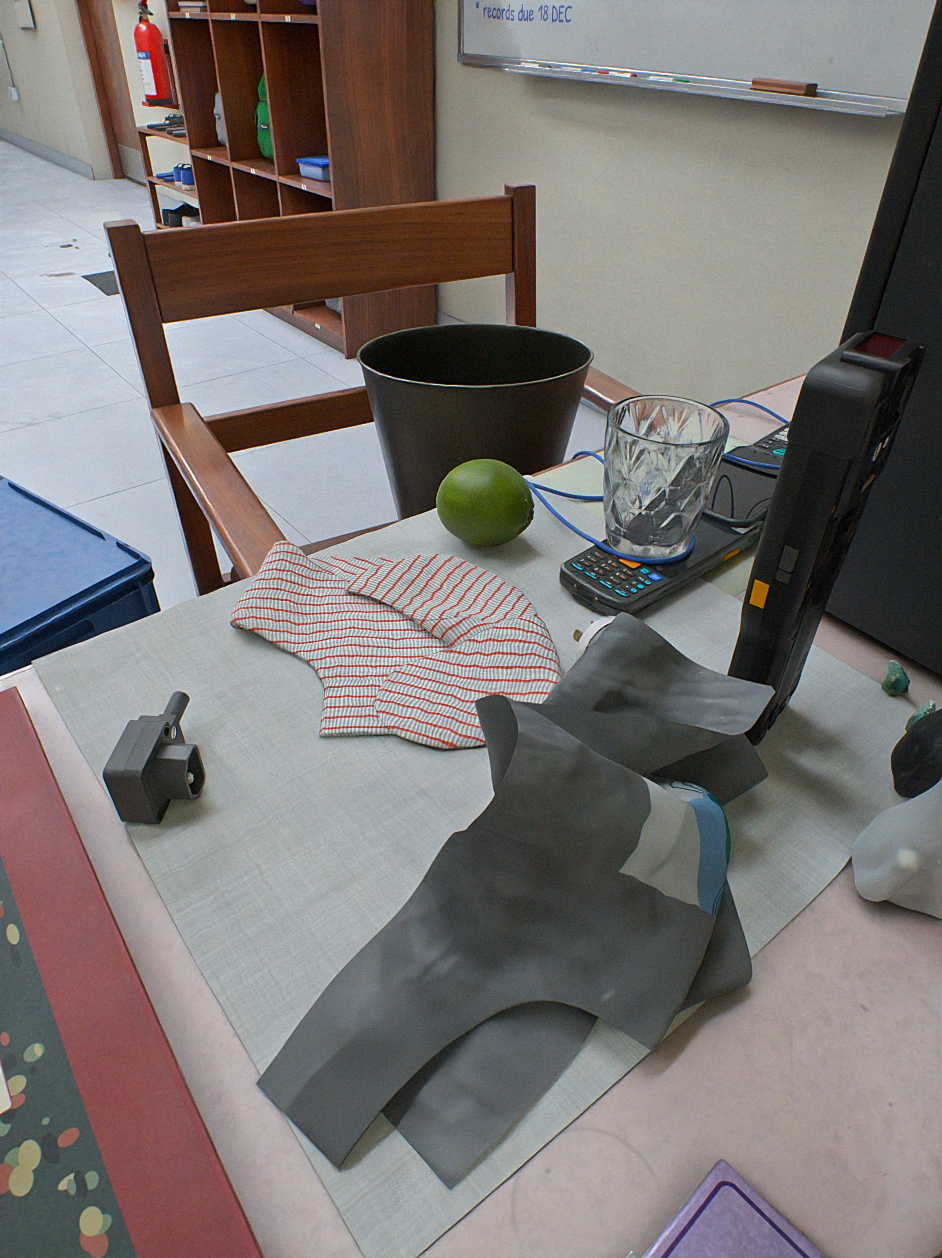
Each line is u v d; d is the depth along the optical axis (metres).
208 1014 0.322
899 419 0.346
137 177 5.593
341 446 2.409
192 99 3.245
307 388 2.752
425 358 0.996
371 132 2.585
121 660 0.487
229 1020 0.319
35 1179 0.257
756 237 1.976
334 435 2.467
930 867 0.344
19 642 1.214
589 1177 0.279
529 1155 0.283
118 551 1.379
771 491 0.620
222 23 2.836
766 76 1.787
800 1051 0.313
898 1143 0.287
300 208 2.966
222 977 0.333
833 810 0.406
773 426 0.768
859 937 0.352
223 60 2.899
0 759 0.399
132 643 0.498
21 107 6.549
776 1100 0.299
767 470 0.650
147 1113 0.274
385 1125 0.290
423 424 0.872
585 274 2.461
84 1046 0.291
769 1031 0.319
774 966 0.341
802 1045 0.315
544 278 2.605
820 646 0.510
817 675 0.487
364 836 0.390
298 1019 0.320
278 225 0.952
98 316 3.337
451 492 0.559
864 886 0.358
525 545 0.594
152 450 2.375
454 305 3.028
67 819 0.371
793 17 1.692
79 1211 0.250
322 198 2.998
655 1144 0.287
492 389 0.837
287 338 3.141
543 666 0.454
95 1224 0.248
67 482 2.218
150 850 0.381
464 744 0.434
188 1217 0.250
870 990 0.333
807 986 0.334
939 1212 0.270
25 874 0.347
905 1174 0.279
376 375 0.864
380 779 0.418
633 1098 0.299
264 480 2.239
